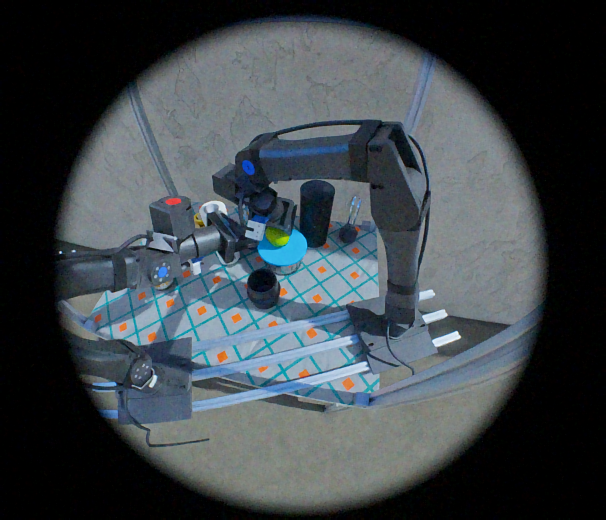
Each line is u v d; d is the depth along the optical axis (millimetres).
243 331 567
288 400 1090
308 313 602
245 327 574
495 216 760
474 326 1340
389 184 251
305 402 1086
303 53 512
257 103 639
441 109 545
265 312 601
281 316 595
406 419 1032
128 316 577
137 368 357
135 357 357
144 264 324
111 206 1177
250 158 351
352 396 479
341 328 578
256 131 713
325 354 536
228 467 894
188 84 614
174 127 742
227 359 523
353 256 728
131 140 806
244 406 1066
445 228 864
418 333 537
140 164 901
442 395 240
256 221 462
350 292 645
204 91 629
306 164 304
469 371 181
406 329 474
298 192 879
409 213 265
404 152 289
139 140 803
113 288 290
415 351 516
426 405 1069
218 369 491
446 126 577
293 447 961
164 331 558
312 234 688
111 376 312
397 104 567
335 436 992
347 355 536
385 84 534
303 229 692
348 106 601
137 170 931
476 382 177
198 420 1012
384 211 280
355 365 502
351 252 739
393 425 1017
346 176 290
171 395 439
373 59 491
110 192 1081
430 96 527
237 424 1013
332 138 290
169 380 447
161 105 678
